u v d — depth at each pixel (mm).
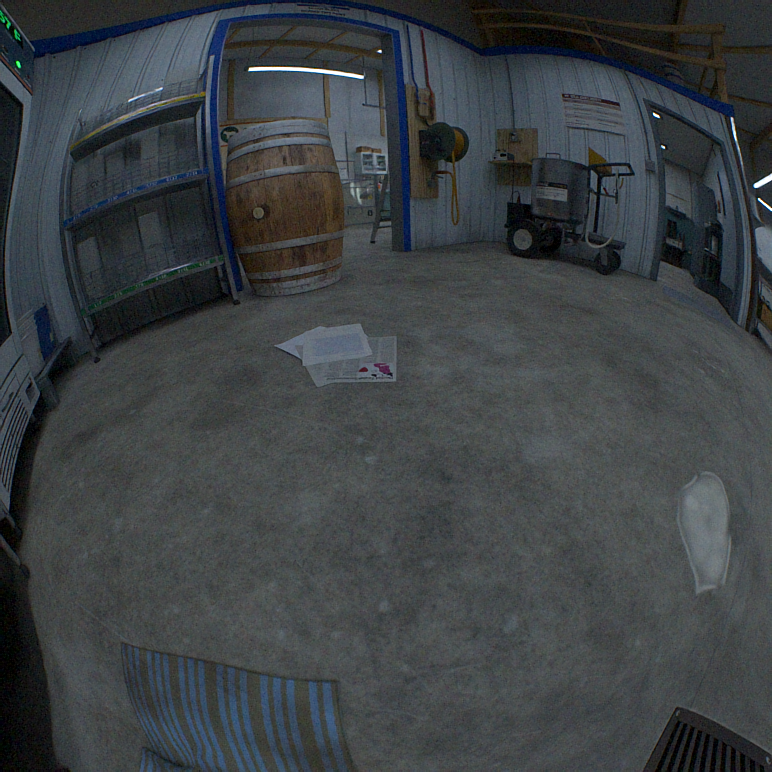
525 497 459
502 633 284
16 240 466
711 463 414
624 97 1111
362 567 382
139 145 917
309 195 1272
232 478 524
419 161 2202
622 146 1605
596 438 551
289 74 4192
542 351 883
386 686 241
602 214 2208
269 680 238
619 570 314
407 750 156
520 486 479
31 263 701
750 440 402
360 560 392
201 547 398
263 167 1132
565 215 1971
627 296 1480
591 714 124
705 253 2550
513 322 1086
